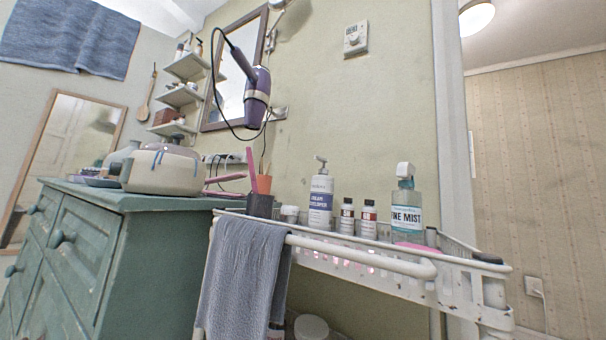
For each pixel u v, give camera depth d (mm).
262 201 388
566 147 1240
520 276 1224
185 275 351
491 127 1457
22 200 940
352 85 617
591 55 1270
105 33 1178
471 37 1305
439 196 431
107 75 1146
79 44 1112
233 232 247
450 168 424
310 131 664
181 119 990
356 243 212
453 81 460
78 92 1091
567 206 1186
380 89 565
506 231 1298
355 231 492
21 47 985
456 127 437
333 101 641
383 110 546
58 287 370
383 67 575
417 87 512
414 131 492
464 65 1556
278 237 212
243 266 224
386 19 604
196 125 1066
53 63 1028
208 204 382
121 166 318
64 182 489
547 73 1361
